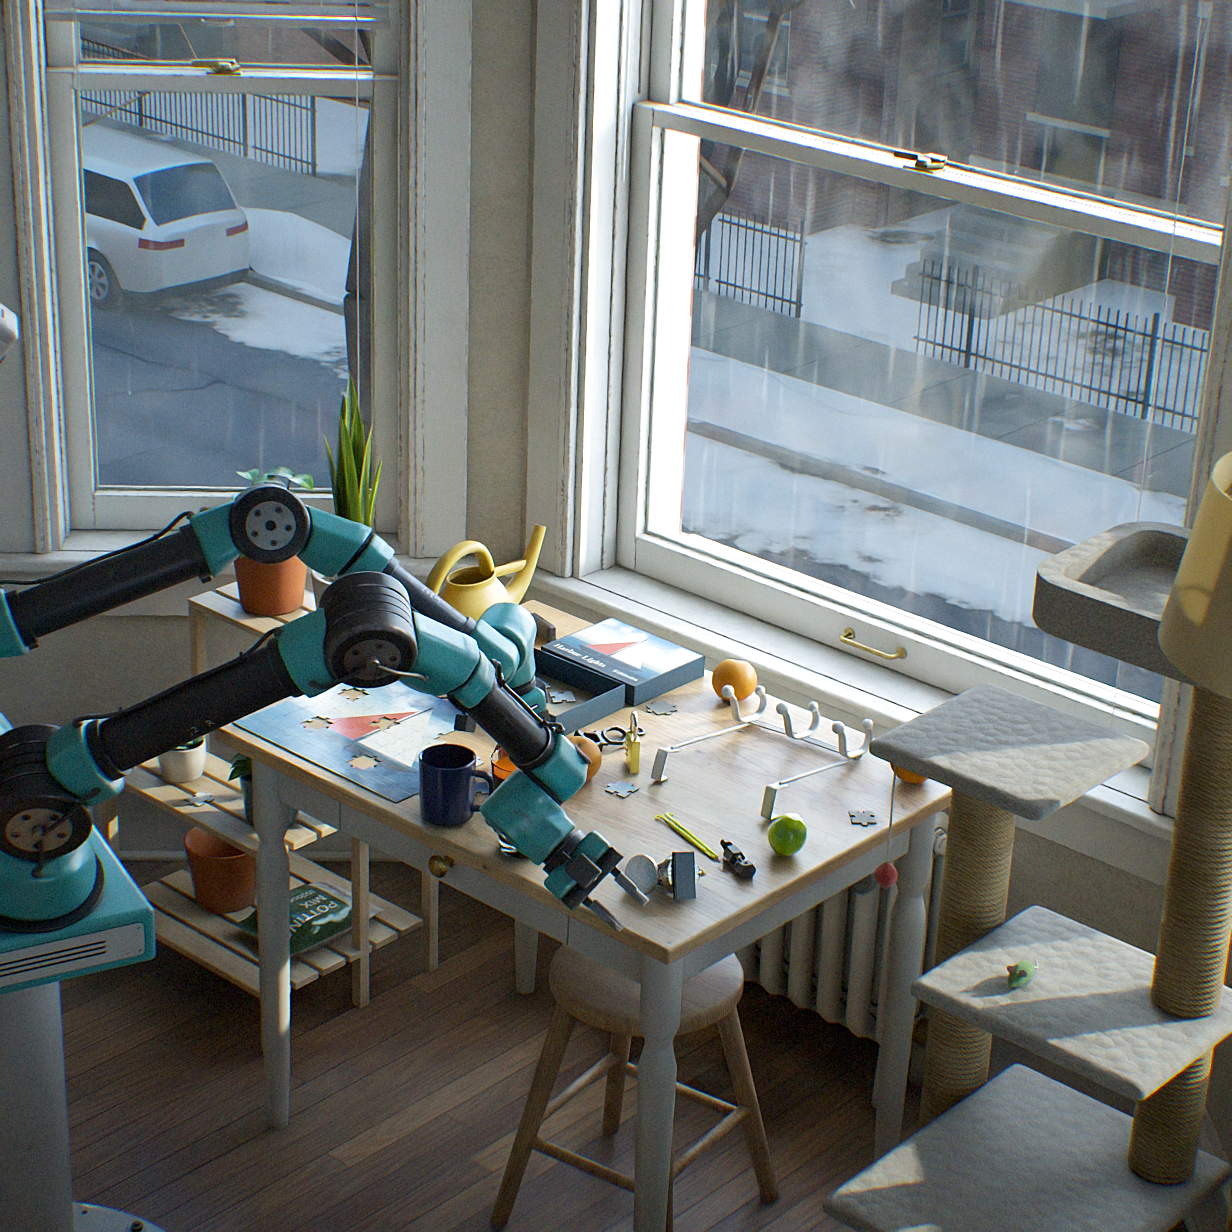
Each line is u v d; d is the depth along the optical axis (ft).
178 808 14.639
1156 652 10.136
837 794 12.702
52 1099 11.746
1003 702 11.704
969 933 11.917
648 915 11.589
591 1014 12.597
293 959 14.917
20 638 11.593
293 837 14.386
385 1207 13.492
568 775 10.947
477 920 16.139
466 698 10.474
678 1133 14.180
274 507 11.765
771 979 14.690
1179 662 9.369
